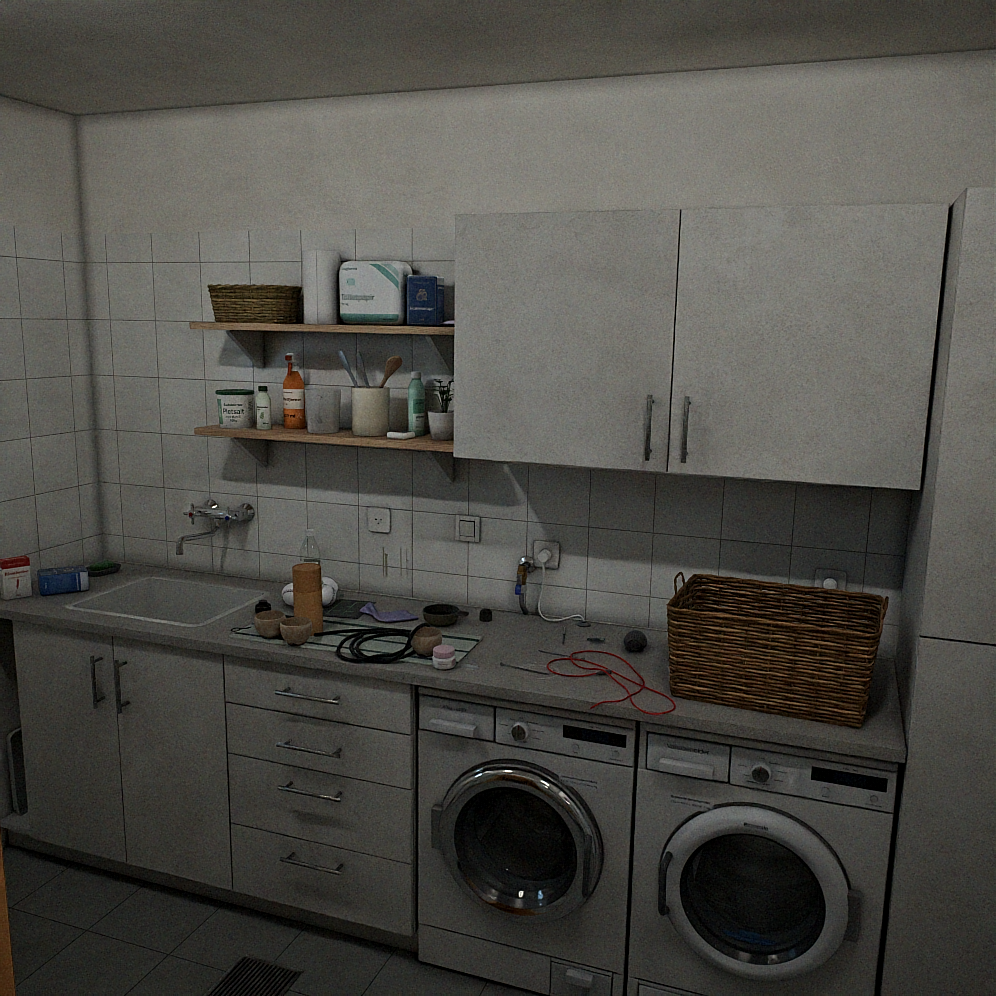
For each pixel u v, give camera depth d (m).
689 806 2.321
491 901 2.518
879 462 2.249
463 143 2.825
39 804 3.084
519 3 2.044
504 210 2.817
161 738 2.853
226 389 3.136
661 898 2.291
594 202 2.721
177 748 2.837
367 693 2.568
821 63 2.458
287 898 2.790
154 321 3.322
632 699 2.339
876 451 2.247
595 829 2.413
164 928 2.837
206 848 2.866
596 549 2.901
